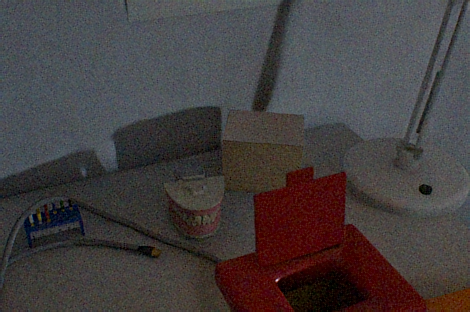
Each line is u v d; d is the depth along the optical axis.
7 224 0.671
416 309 0.390
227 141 0.689
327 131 0.868
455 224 0.690
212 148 0.824
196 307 0.572
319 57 0.817
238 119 0.731
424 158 0.774
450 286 0.604
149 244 0.648
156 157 0.791
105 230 0.666
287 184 0.394
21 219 0.615
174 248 0.643
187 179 0.660
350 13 0.798
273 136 0.698
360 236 0.448
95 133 0.730
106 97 0.709
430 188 0.710
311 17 0.774
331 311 0.500
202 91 0.764
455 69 0.953
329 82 0.851
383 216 0.700
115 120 0.732
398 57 0.883
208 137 0.811
